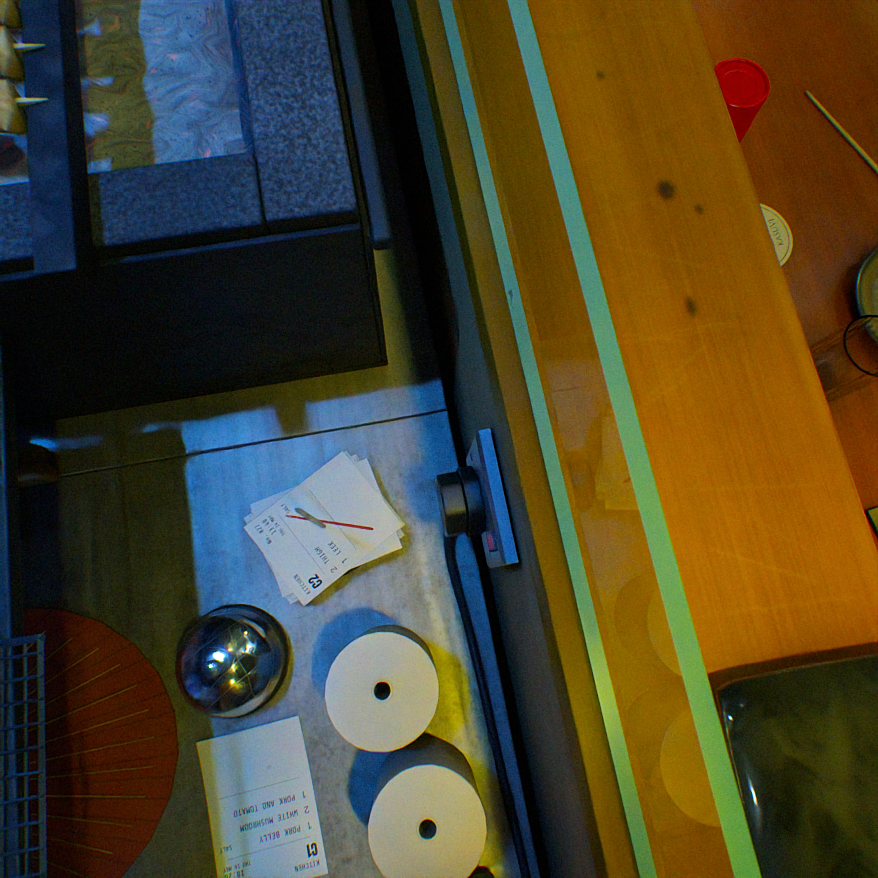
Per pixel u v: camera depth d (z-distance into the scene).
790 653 0.328
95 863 0.468
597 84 0.404
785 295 0.376
